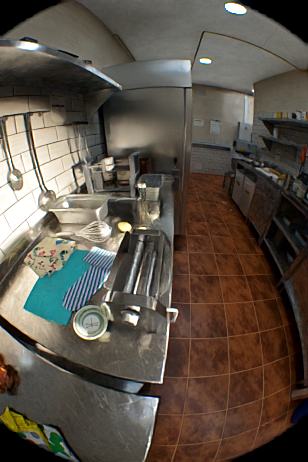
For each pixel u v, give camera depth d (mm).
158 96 912
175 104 938
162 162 1278
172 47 1070
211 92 2804
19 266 466
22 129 416
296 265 907
